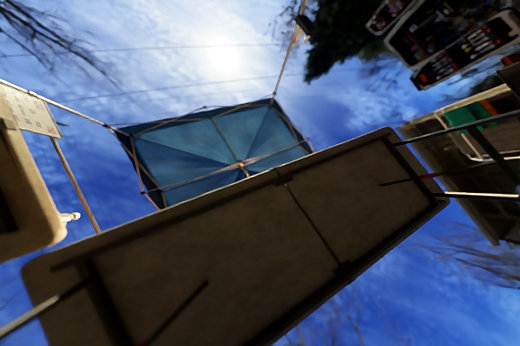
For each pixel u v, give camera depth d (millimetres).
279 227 515
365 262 526
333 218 570
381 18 3196
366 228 590
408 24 3383
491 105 1350
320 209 568
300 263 498
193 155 2562
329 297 489
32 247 367
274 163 2847
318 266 508
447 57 2756
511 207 6714
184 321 392
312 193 579
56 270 349
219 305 418
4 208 368
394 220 631
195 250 441
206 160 2654
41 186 421
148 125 2116
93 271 372
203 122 2520
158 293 396
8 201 380
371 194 641
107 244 386
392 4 2951
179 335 383
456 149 5040
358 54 6893
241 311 426
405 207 663
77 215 596
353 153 682
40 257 366
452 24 3085
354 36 5063
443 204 689
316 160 626
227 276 441
